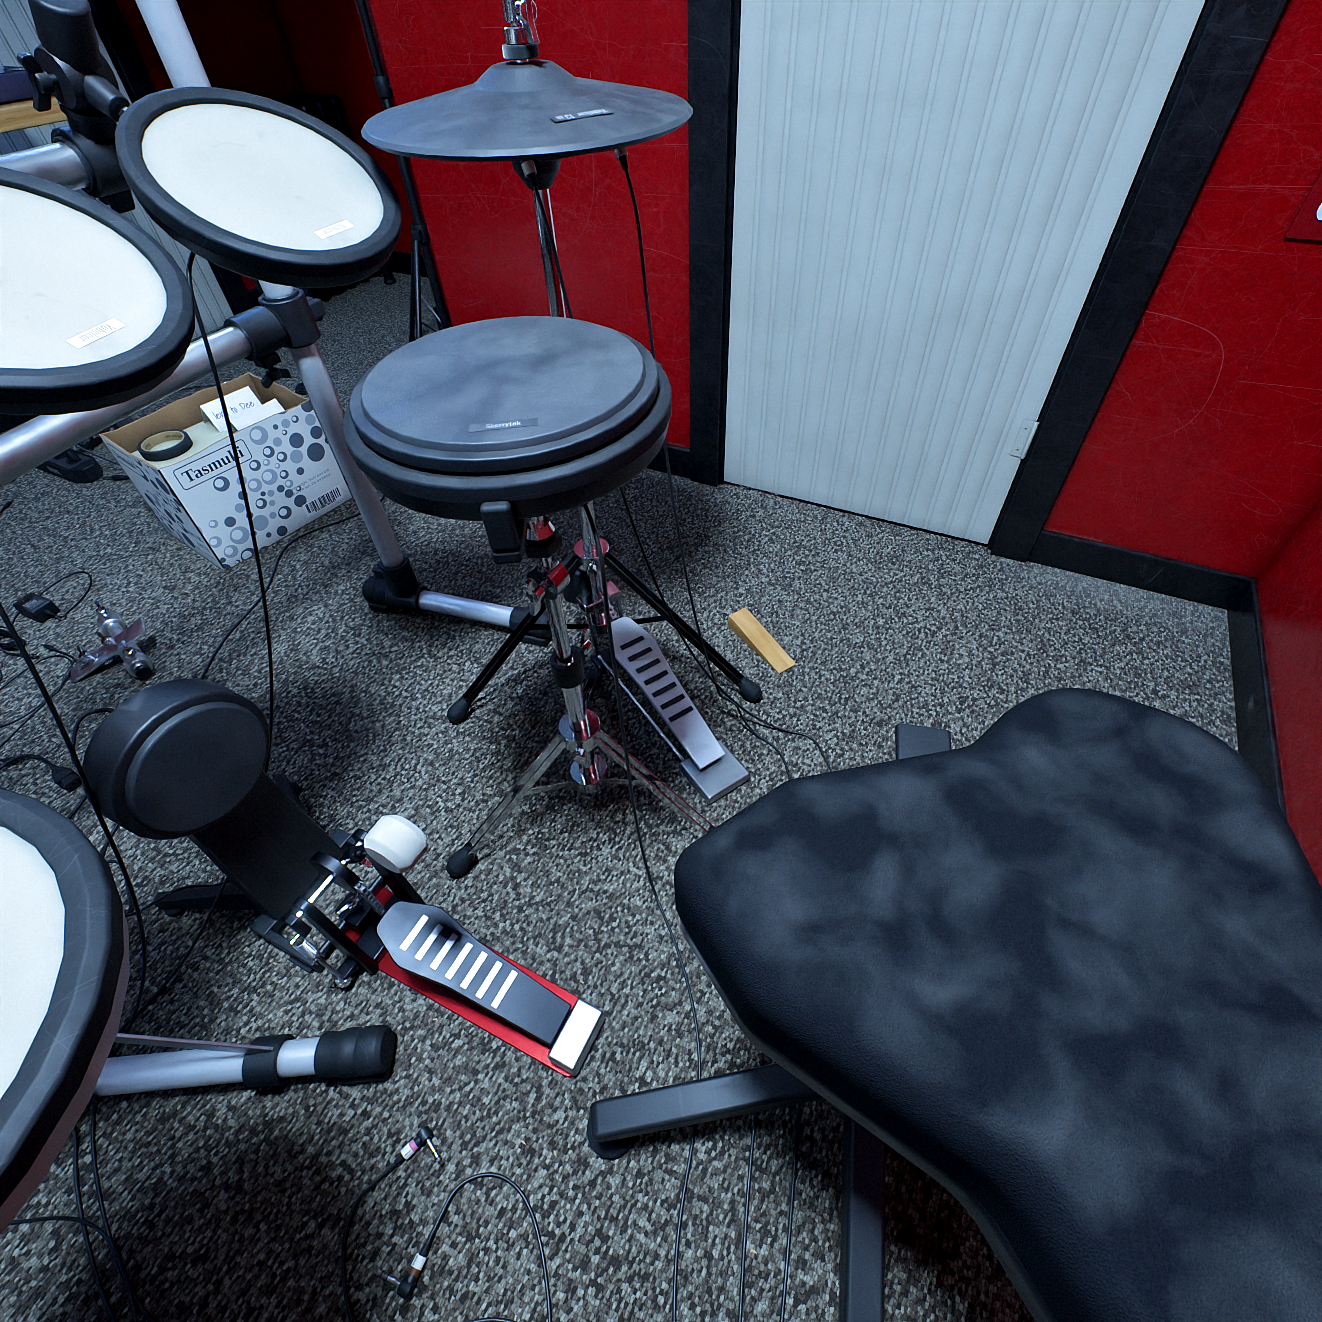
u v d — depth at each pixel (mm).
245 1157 748
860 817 429
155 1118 776
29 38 1710
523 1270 678
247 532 1444
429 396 530
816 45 989
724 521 1506
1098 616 1269
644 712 1126
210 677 1238
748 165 1132
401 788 1064
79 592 1413
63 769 1087
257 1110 778
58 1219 714
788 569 1389
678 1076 787
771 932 383
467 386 540
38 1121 249
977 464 1301
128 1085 757
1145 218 946
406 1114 771
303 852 902
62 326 467
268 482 1435
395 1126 763
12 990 282
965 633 1251
